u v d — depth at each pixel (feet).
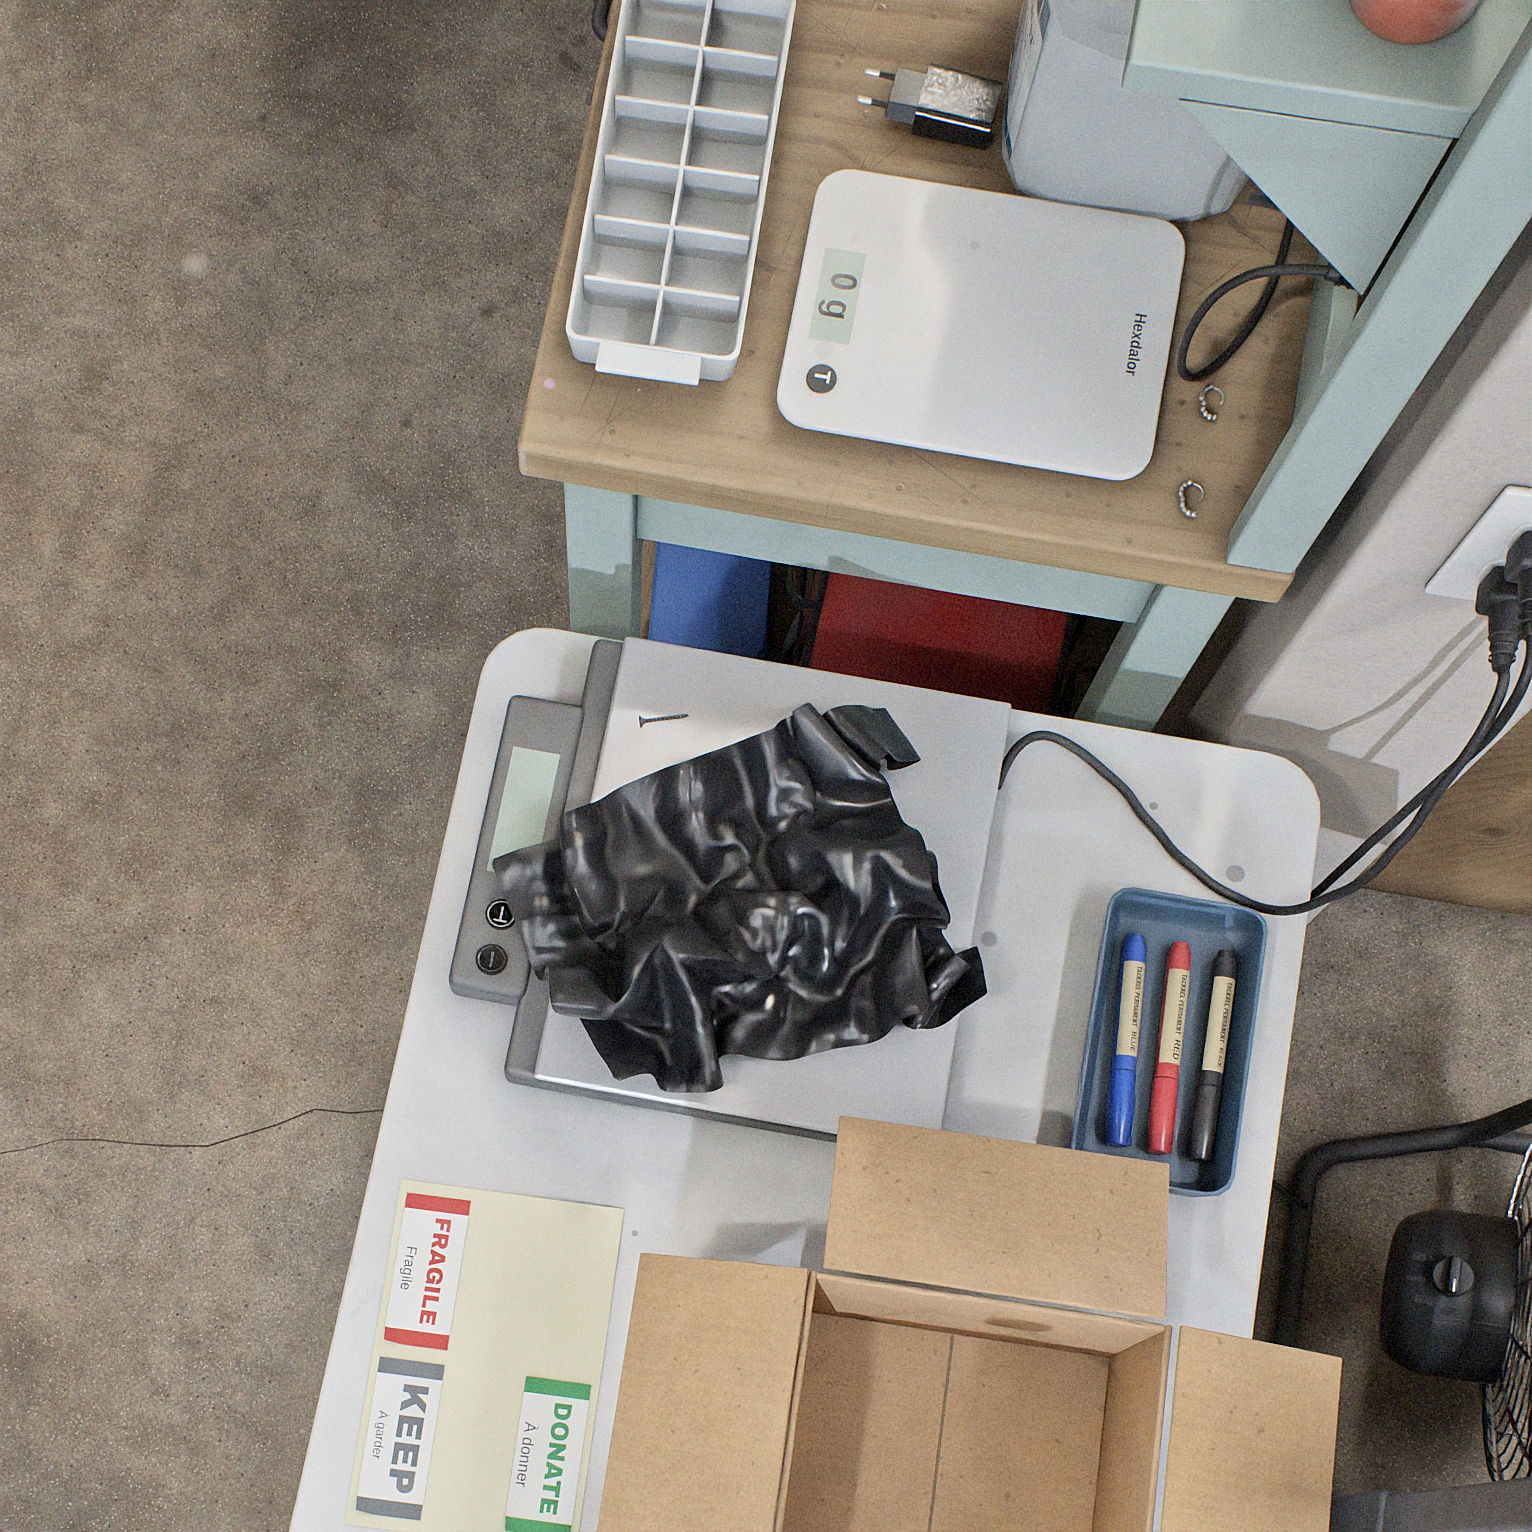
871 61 4.391
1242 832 4.591
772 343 4.255
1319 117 3.092
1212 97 3.089
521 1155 4.429
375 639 7.298
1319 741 4.768
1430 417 3.693
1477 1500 3.504
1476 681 4.383
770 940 4.272
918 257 4.230
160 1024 6.997
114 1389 6.736
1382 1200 6.887
